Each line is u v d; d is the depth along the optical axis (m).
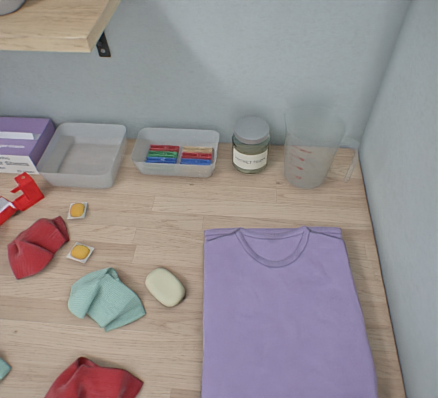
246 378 0.537
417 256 0.563
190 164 0.871
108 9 0.554
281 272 0.650
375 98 0.797
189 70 0.785
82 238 0.762
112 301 0.651
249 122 0.809
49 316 0.660
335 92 0.795
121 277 0.704
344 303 0.607
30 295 0.686
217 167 0.878
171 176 0.863
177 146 0.906
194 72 0.788
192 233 0.763
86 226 0.780
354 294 0.615
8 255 0.709
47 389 0.586
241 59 0.755
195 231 0.766
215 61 0.763
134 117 0.898
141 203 0.815
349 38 0.701
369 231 0.757
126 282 0.698
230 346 0.566
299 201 0.809
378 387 0.577
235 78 0.790
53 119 0.926
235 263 0.659
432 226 0.522
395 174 0.666
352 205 0.799
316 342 0.571
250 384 0.532
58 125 0.941
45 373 0.601
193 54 0.756
